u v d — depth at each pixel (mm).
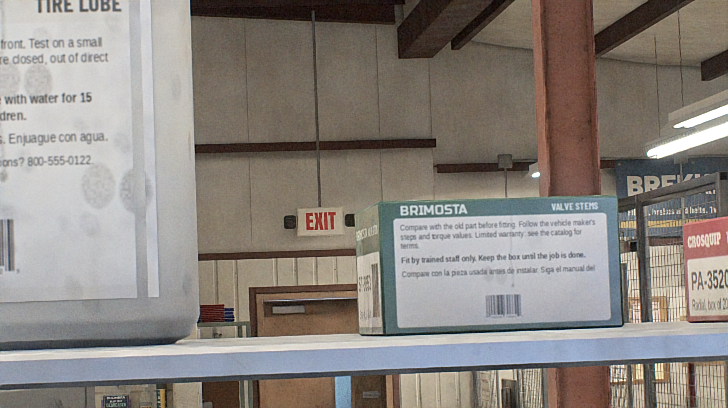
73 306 769
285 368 634
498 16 13121
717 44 13332
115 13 779
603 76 14330
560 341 646
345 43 14102
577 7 9123
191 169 808
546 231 812
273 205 13949
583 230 815
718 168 14200
